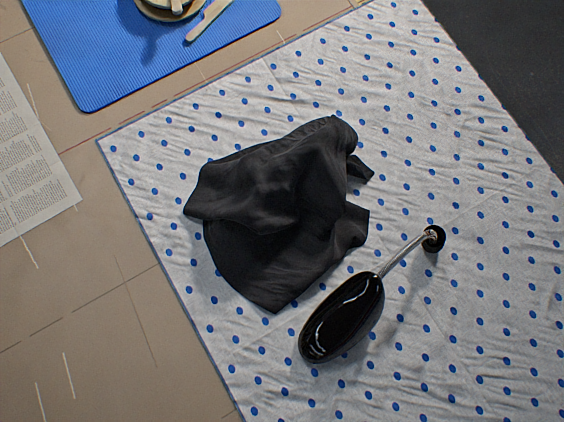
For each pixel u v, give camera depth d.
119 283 1.103
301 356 1.068
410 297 1.108
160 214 1.147
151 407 1.034
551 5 2.487
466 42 2.415
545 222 1.164
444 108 1.240
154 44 1.267
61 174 1.169
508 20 2.456
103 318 1.081
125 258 1.118
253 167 1.095
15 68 1.243
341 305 1.039
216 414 1.033
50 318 1.078
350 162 1.160
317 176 1.104
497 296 1.114
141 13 1.291
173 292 1.100
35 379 1.043
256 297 1.095
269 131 1.211
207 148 1.195
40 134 1.195
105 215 1.145
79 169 1.174
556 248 1.148
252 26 1.289
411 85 1.256
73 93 1.223
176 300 1.095
